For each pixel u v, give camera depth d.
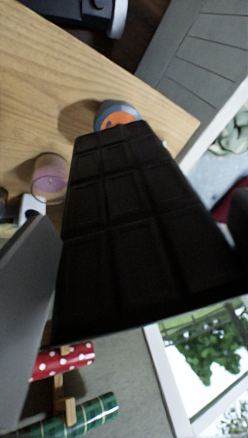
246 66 0.430
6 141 0.358
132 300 0.060
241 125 0.668
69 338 0.057
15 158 0.390
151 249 0.073
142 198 0.093
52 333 0.059
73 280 0.069
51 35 0.264
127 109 0.307
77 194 0.107
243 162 0.997
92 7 0.592
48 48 0.274
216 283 0.059
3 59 0.266
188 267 0.064
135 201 0.094
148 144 0.134
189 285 0.060
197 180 0.994
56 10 0.583
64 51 0.283
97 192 0.104
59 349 0.379
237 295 0.058
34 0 0.549
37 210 0.447
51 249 0.073
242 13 0.454
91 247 0.079
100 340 0.518
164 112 0.419
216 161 0.927
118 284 0.065
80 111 0.363
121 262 0.070
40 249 0.066
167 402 0.479
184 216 0.081
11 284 0.050
